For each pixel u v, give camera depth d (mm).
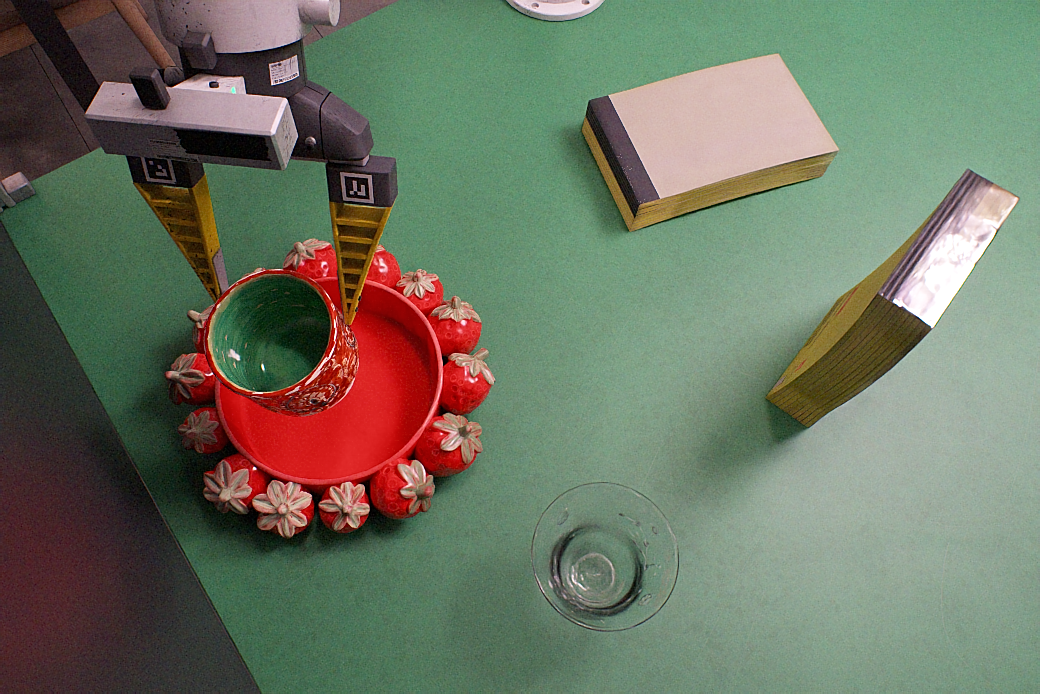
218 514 665
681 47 887
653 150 774
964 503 678
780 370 726
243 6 391
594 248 778
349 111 457
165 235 777
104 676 363
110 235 776
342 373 550
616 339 737
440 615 634
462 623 632
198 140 384
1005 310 755
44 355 622
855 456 694
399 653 622
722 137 780
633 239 782
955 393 719
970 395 719
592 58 879
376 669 617
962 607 642
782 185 806
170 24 401
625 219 788
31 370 561
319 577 645
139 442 690
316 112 443
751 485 682
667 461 689
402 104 848
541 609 637
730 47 888
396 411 698
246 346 576
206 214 507
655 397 714
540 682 615
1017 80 874
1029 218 799
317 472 675
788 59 882
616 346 734
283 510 611
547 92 858
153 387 711
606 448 693
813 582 649
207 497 628
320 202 795
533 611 636
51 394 571
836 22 906
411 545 657
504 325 741
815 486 682
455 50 881
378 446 685
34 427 489
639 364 727
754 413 709
